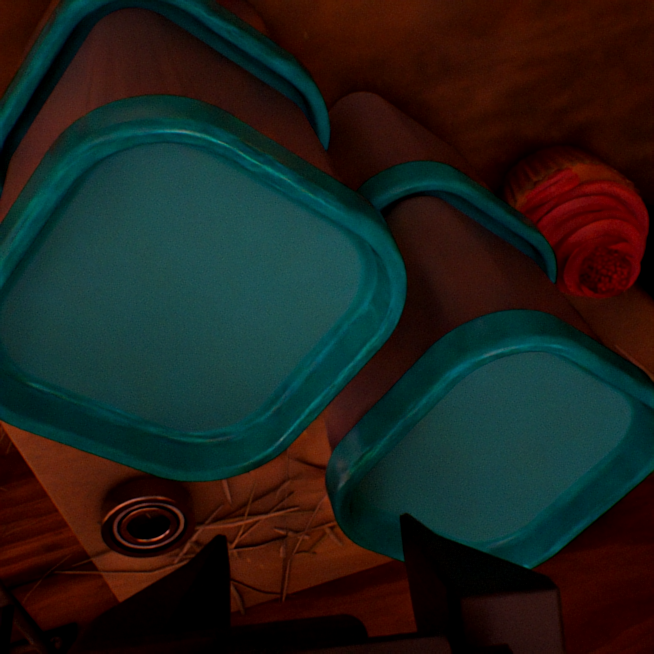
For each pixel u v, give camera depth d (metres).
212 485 0.503
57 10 0.246
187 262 0.207
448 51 0.374
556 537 0.292
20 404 0.213
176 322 0.217
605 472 0.286
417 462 0.267
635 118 0.414
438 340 0.242
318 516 0.539
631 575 0.542
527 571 0.194
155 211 0.197
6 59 0.337
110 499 0.478
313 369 0.233
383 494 0.272
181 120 0.176
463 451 0.268
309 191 0.190
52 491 0.479
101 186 0.190
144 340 0.218
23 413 0.212
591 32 0.383
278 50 0.265
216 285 0.212
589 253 0.375
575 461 0.283
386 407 0.247
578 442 0.277
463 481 0.277
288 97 0.278
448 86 0.384
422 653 0.164
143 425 0.234
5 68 0.339
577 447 0.279
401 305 0.215
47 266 0.199
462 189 0.301
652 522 0.566
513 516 0.294
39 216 0.180
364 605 0.565
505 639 0.183
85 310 0.209
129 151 0.187
